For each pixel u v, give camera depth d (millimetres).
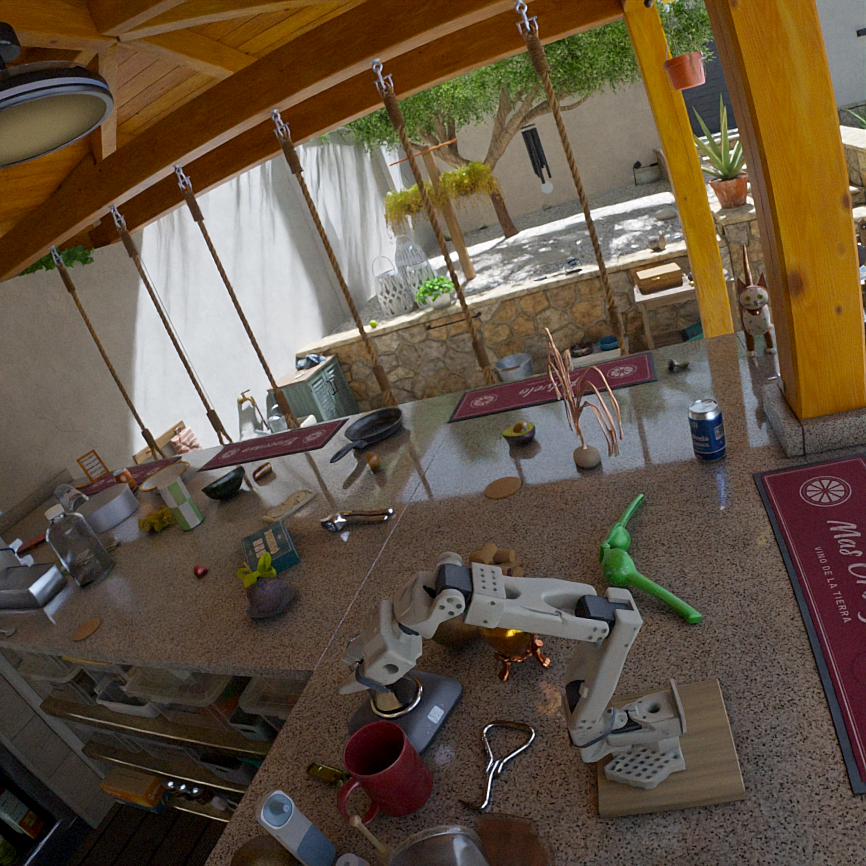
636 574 813
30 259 2422
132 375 3333
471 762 657
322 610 1063
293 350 4958
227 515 1644
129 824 1734
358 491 1490
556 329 4250
